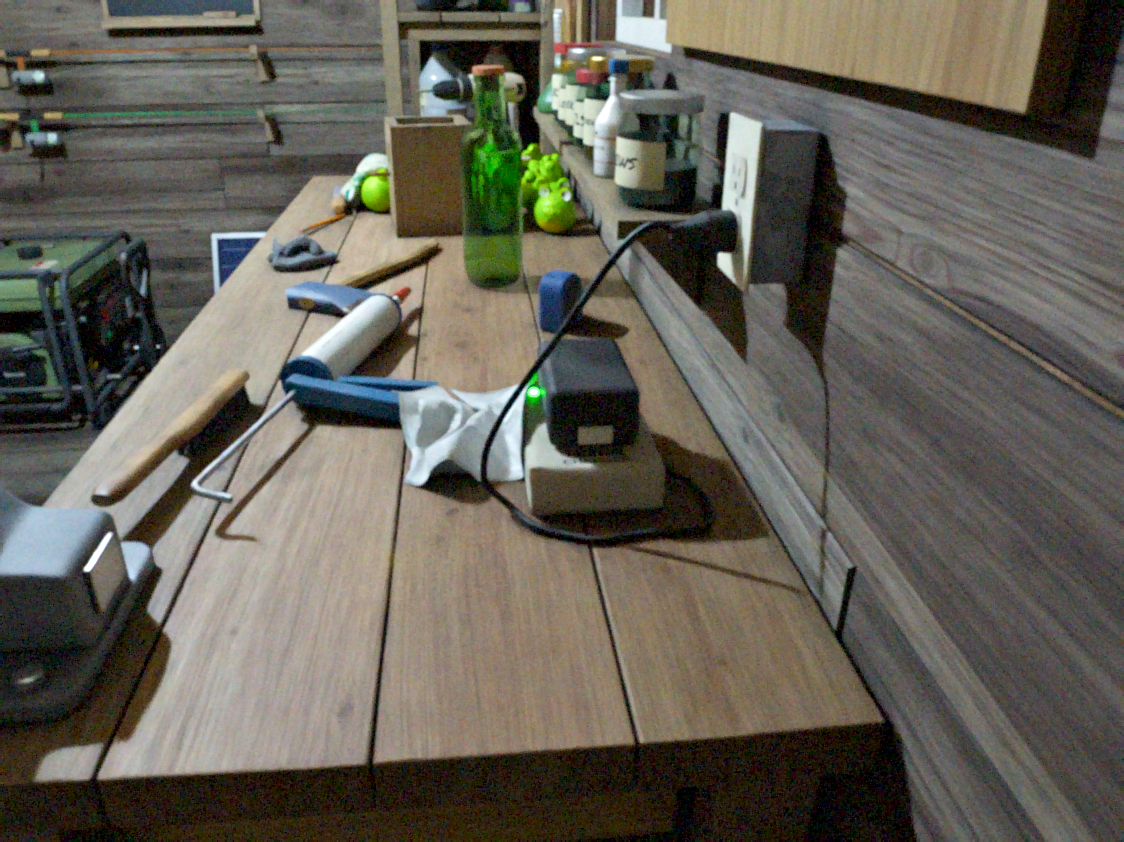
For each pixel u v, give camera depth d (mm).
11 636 511
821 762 505
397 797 479
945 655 441
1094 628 330
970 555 416
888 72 436
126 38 2939
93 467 760
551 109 1488
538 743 482
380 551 650
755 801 558
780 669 538
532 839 627
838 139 547
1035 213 357
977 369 404
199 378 943
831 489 581
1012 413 378
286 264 1310
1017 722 381
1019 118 364
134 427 833
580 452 701
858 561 542
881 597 512
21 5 2854
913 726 482
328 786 470
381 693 516
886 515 502
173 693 512
